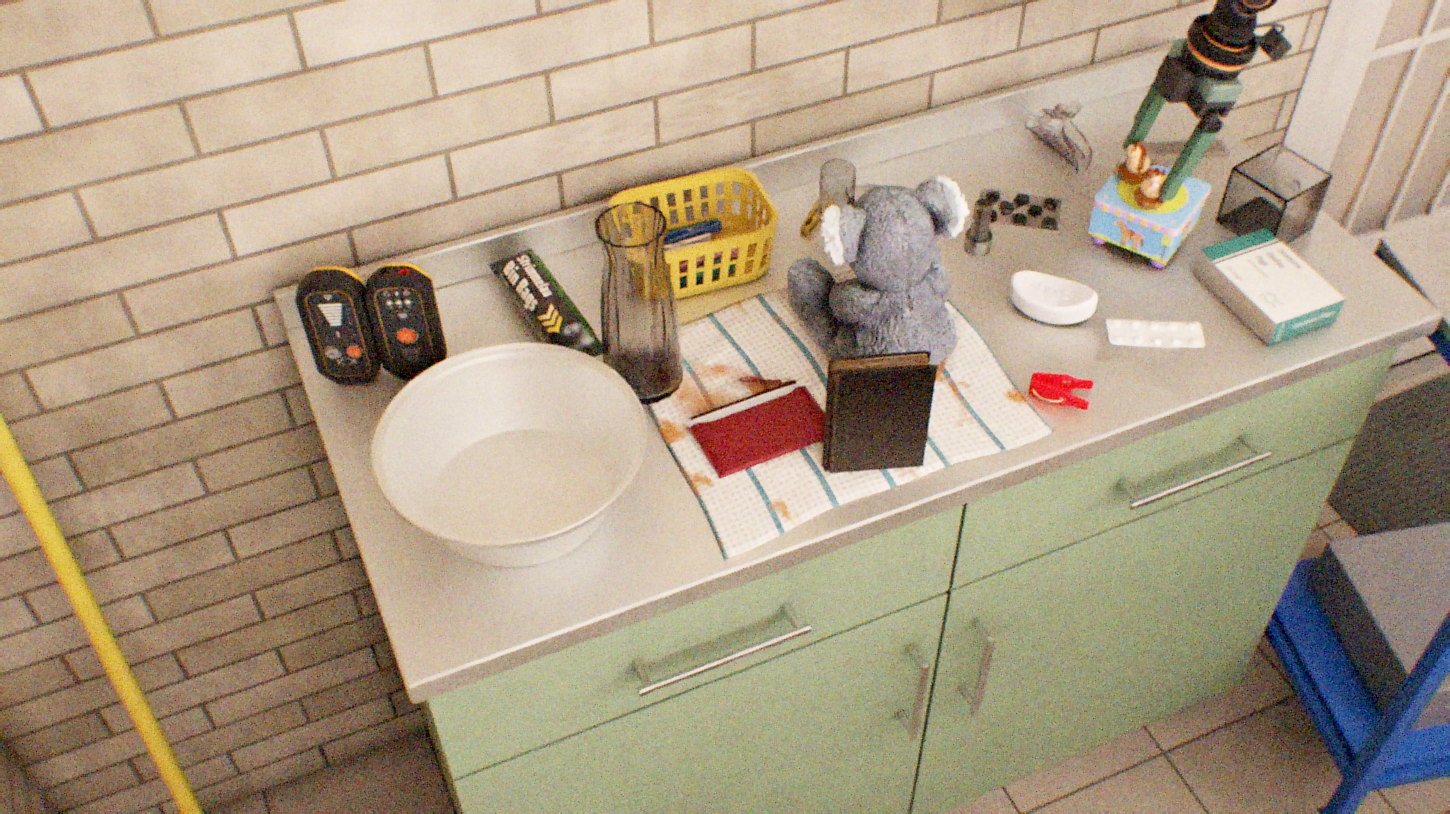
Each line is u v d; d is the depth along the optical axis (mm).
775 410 1416
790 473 1369
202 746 1962
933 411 1424
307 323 1389
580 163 1540
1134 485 1543
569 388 1380
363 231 1484
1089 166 1699
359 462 1385
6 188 1289
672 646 1381
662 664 1396
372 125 1401
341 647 1939
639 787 1549
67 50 1226
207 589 1754
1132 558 1663
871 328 1414
